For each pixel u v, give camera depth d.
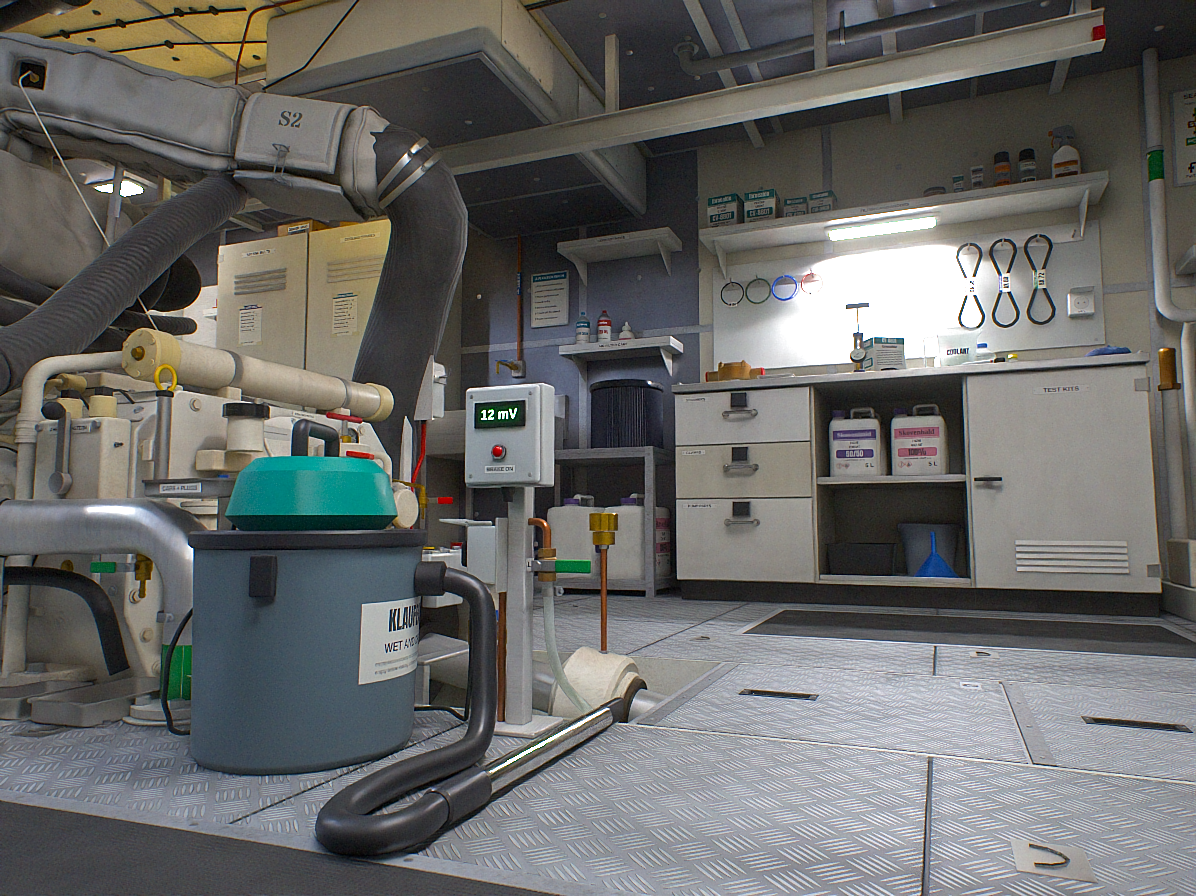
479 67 2.751
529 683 1.236
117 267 1.902
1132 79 3.344
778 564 3.109
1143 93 3.323
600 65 3.288
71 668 1.610
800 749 1.117
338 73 2.838
